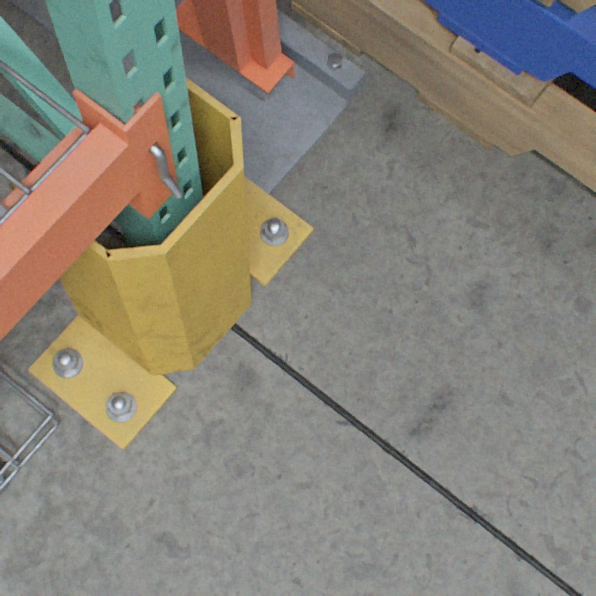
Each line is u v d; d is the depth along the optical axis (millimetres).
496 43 996
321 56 1123
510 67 1010
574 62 942
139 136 670
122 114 643
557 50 945
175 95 686
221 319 1006
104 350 1047
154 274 798
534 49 965
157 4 593
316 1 1125
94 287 878
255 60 1114
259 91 1138
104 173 662
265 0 999
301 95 1138
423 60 1075
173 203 803
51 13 590
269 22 1040
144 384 1037
